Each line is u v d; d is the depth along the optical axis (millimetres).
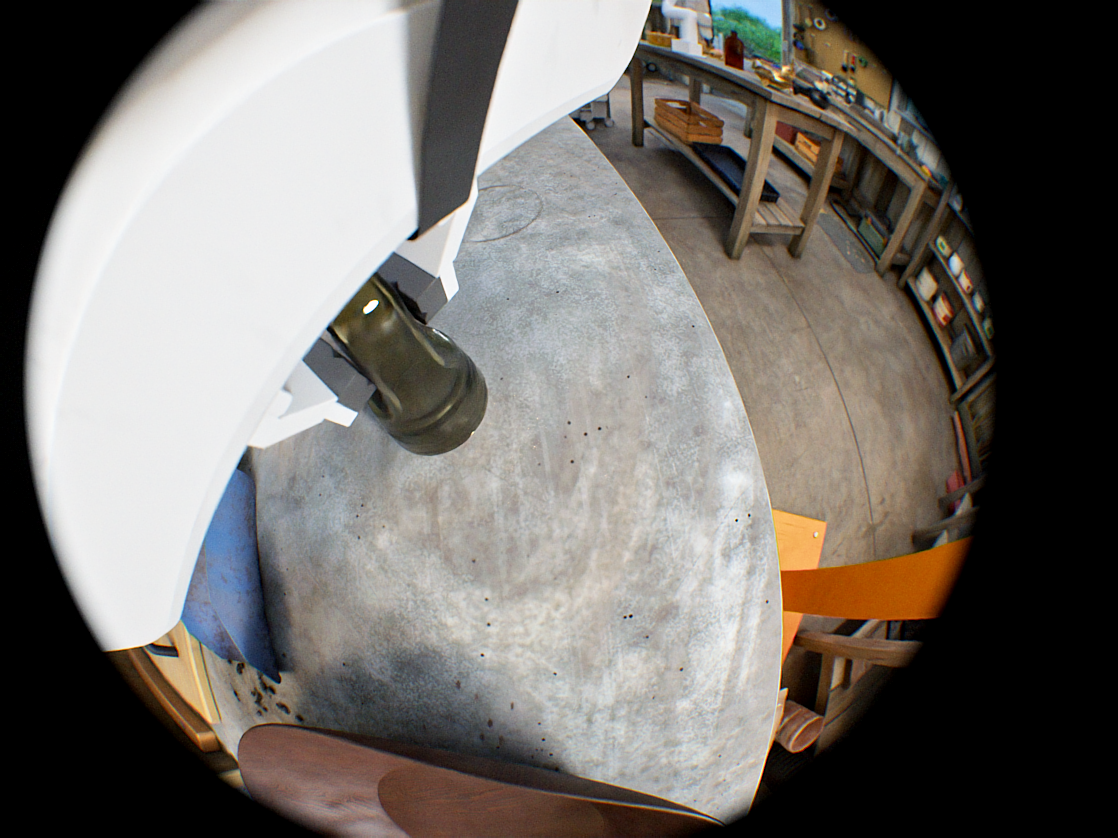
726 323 1070
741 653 63
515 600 92
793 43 718
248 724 55
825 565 582
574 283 147
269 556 110
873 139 520
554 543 99
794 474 769
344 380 77
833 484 699
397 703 75
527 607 90
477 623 90
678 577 85
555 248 160
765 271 1147
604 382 122
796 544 654
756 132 673
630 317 133
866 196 1073
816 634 415
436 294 89
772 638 62
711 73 710
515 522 104
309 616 95
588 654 78
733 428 103
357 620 93
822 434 790
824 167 672
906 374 716
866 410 753
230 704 61
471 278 160
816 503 697
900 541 440
